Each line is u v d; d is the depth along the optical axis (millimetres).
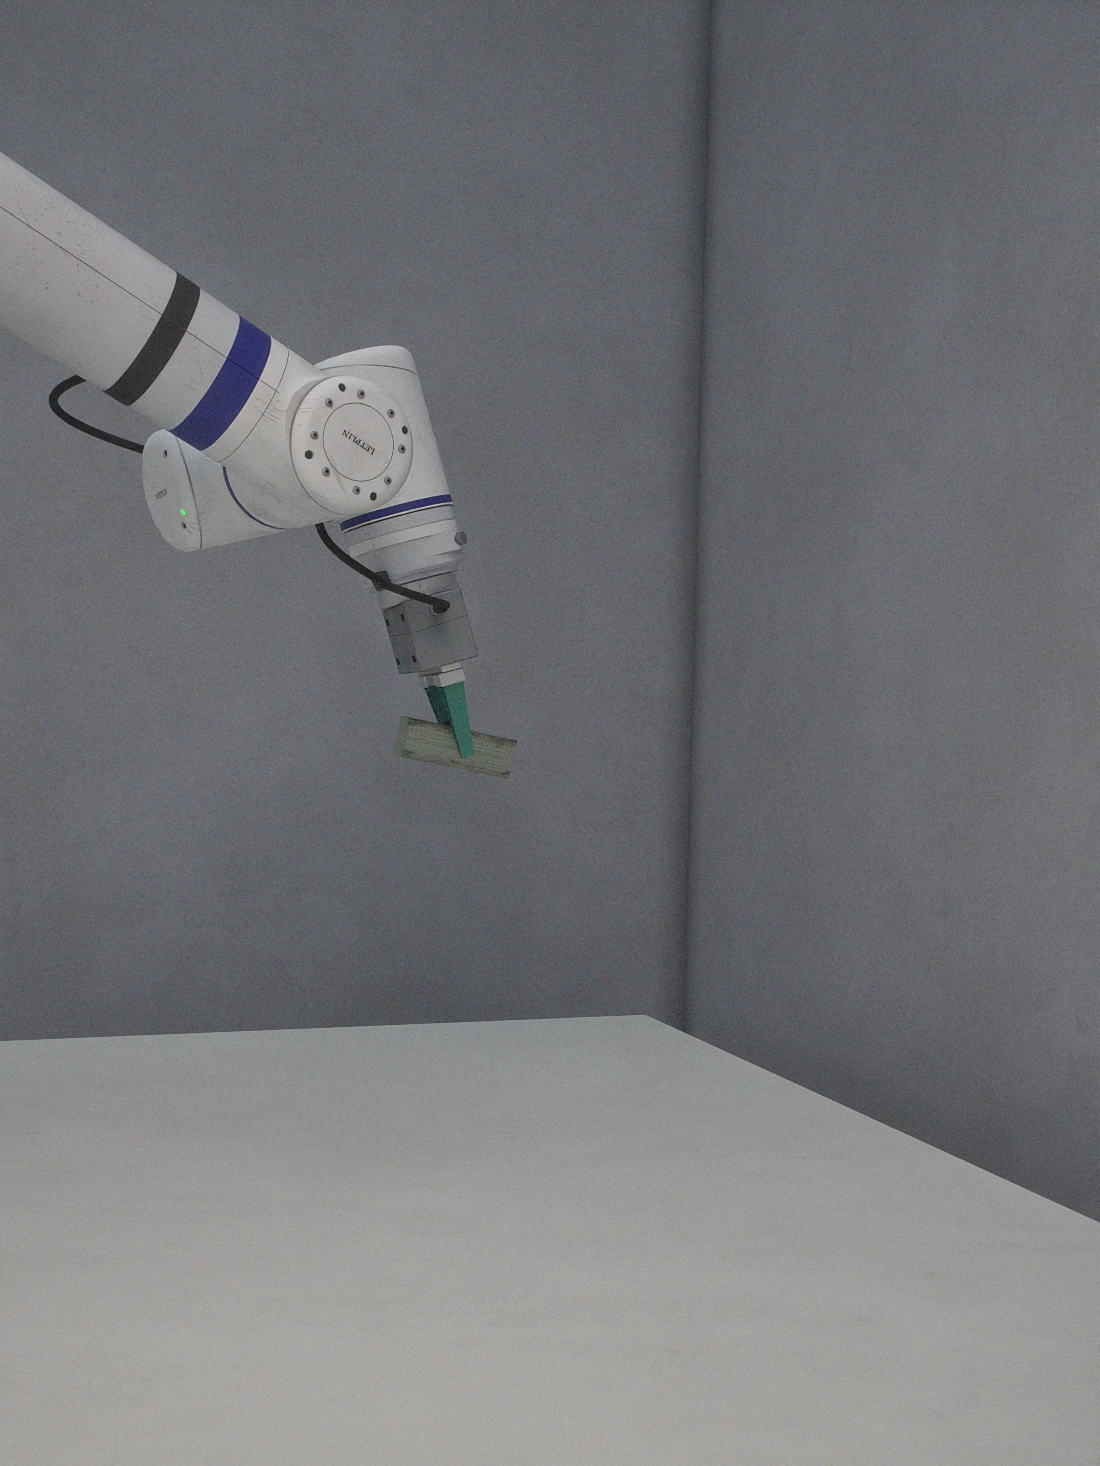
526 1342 871
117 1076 1489
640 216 2090
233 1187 1146
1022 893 1457
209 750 1912
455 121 2000
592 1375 829
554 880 2070
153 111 1872
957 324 1570
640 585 2102
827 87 1820
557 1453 739
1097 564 1368
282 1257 999
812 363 1841
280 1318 897
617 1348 866
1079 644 1388
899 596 1659
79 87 1842
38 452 1836
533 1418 776
